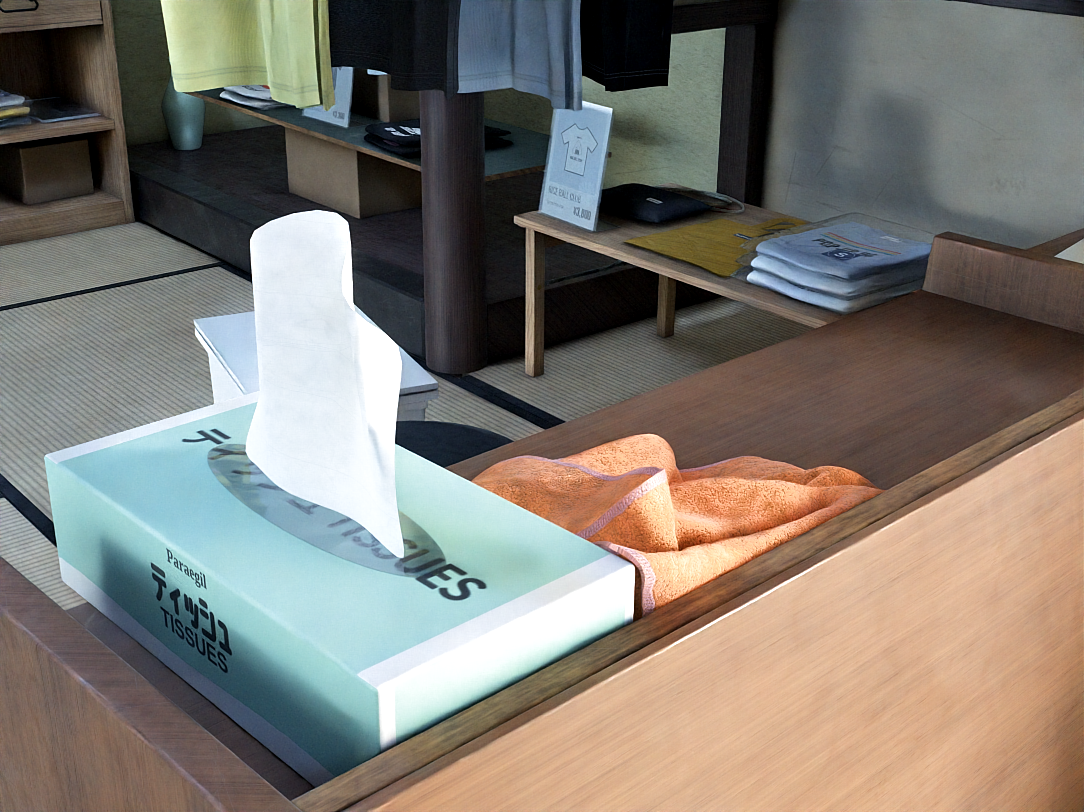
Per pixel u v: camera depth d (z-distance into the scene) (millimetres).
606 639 508
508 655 483
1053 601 734
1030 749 772
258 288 547
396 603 491
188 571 524
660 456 683
